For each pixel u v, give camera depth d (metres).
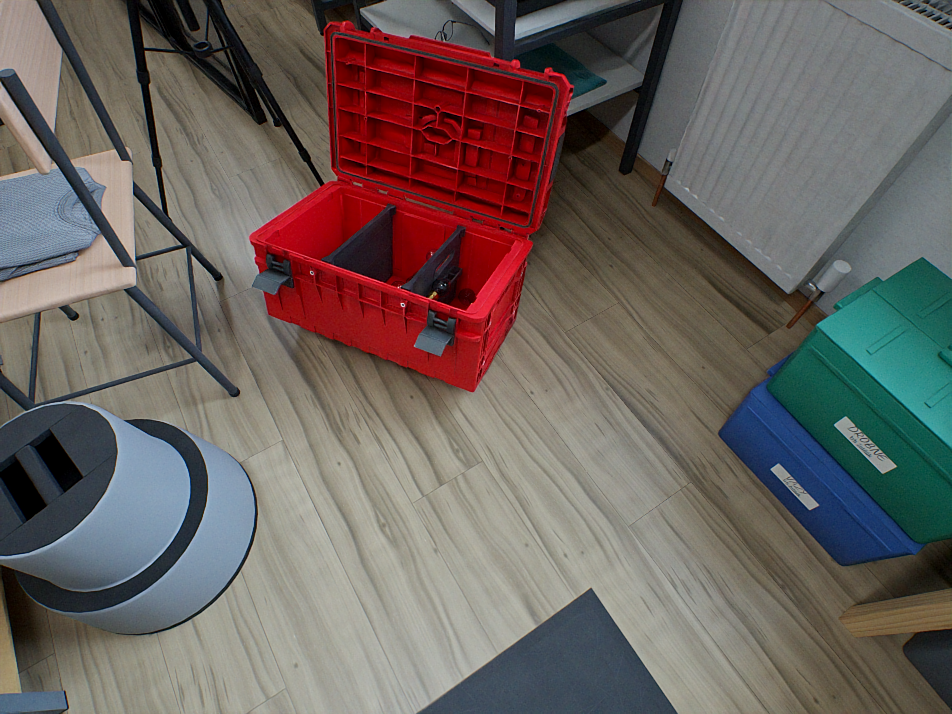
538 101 1.148
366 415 1.314
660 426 1.298
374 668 1.036
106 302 1.494
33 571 0.811
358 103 1.321
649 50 1.498
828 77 1.018
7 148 1.846
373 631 1.069
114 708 0.999
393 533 1.169
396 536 1.166
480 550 1.150
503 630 1.070
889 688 1.012
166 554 0.954
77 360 1.397
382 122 1.327
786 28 1.043
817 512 1.101
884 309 0.907
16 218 0.983
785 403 1.050
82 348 1.416
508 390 1.349
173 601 0.992
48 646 1.052
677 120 1.532
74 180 0.801
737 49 1.148
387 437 1.285
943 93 0.869
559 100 1.101
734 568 1.129
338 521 1.182
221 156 1.812
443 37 1.615
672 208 1.679
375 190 1.397
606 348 1.412
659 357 1.398
